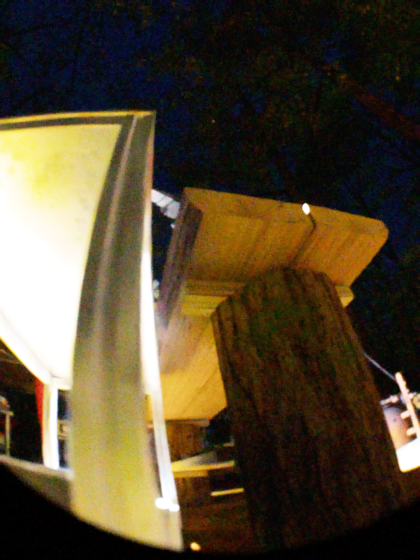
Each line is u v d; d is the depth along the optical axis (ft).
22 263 1.678
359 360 1.716
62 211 1.482
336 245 2.308
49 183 1.351
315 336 1.744
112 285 0.596
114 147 0.971
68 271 1.798
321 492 1.021
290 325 1.813
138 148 0.986
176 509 1.686
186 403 4.747
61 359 2.695
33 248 1.612
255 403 1.618
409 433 5.332
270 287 2.059
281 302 1.947
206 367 3.560
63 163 1.298
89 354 0.449
